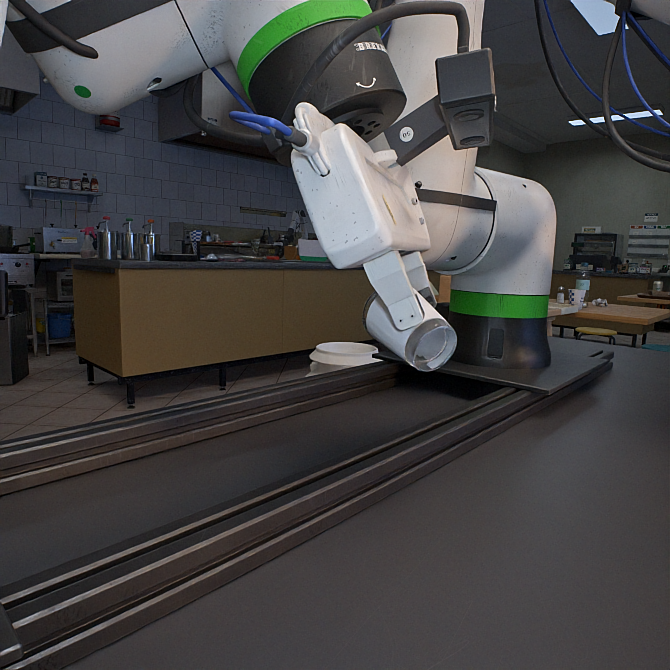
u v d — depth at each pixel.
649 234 7.631
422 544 0.292
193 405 0.450
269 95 0.308
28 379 3.408
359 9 0.301
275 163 6.397
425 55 0.471
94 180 4.725
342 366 1.573
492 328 0.635
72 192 4.525
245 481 0.366
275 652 0.206
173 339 2.958
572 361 0.683
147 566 0.214
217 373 3.806
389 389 0.642
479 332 0.636
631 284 5.304
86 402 2.952
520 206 0.575
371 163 0.293
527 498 0.353
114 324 2.772
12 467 0.327
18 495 0.327
